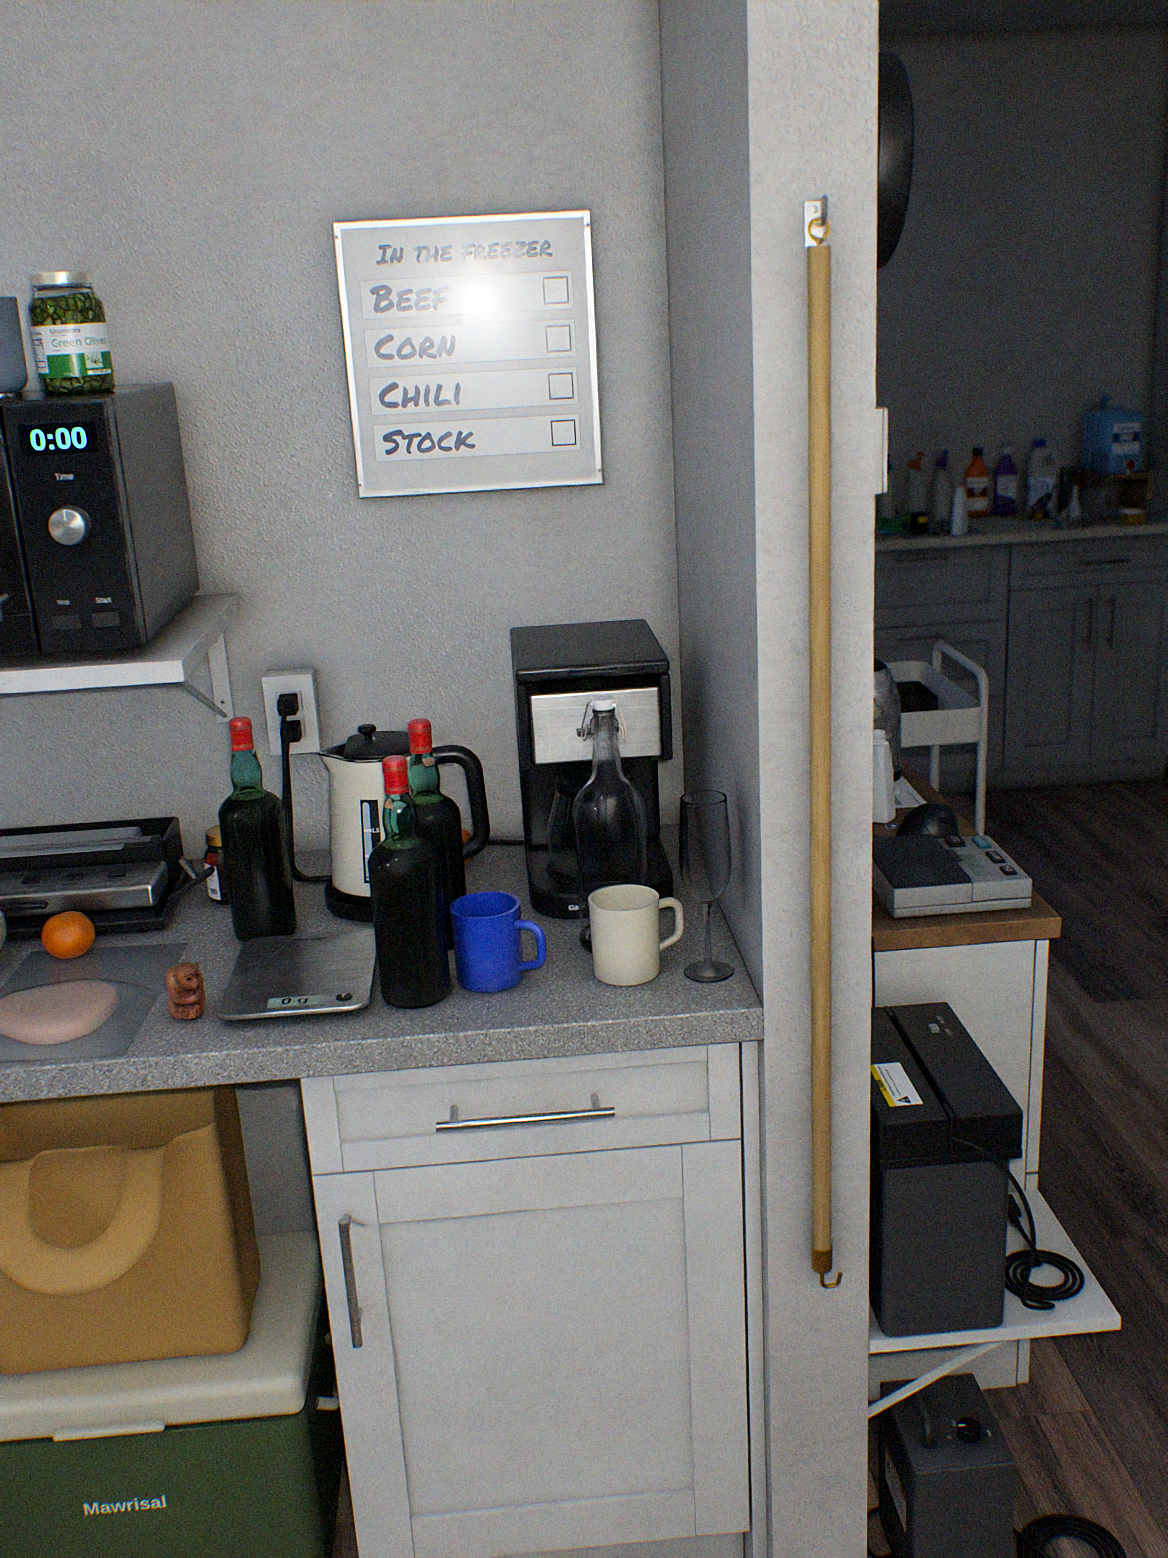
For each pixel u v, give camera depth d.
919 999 1.999
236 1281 1.944
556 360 2.009
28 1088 1.598
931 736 2.812
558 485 2.061
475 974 1.701
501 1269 1.767
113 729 2.130
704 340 1.722
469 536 2.087
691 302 1.801
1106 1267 2.616
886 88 1.391
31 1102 2.016
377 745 1.910
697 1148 1.729
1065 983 3.686
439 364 1.999
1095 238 4.993
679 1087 1.713
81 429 1.605
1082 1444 2.220
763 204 1.390
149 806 2.168
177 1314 1.940
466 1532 1.868
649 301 2.012
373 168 1.936
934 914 1.997
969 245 4.968
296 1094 2.324
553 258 1.970
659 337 2.027
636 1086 1.708
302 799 2.182
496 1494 1.864
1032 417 5.155
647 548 2.111
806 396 1.446
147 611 1.719
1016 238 4.973
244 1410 1.917
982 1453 1.892
